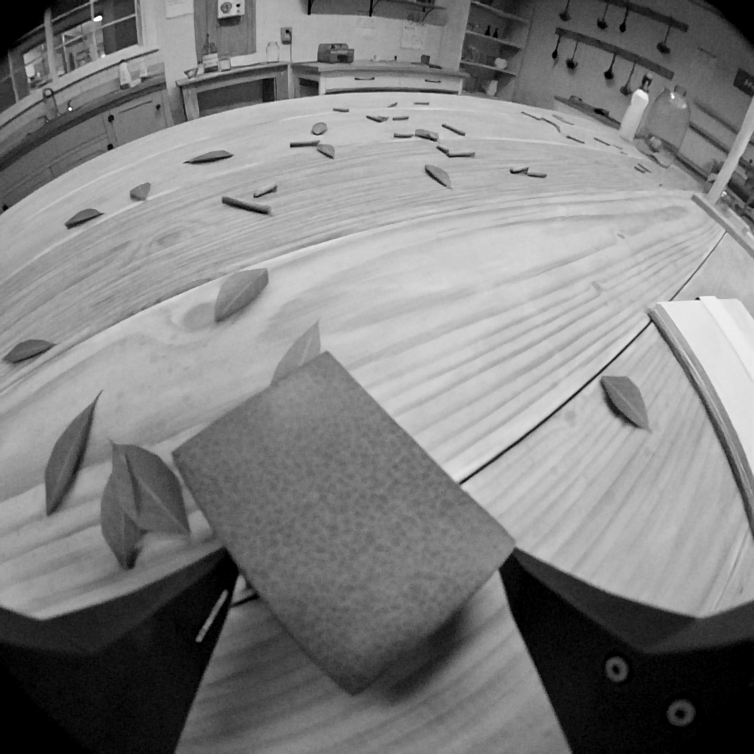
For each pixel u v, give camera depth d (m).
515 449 0.118
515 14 1.883
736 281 0.262
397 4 1.713
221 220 0.187
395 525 0.075
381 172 0.239
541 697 0.064
